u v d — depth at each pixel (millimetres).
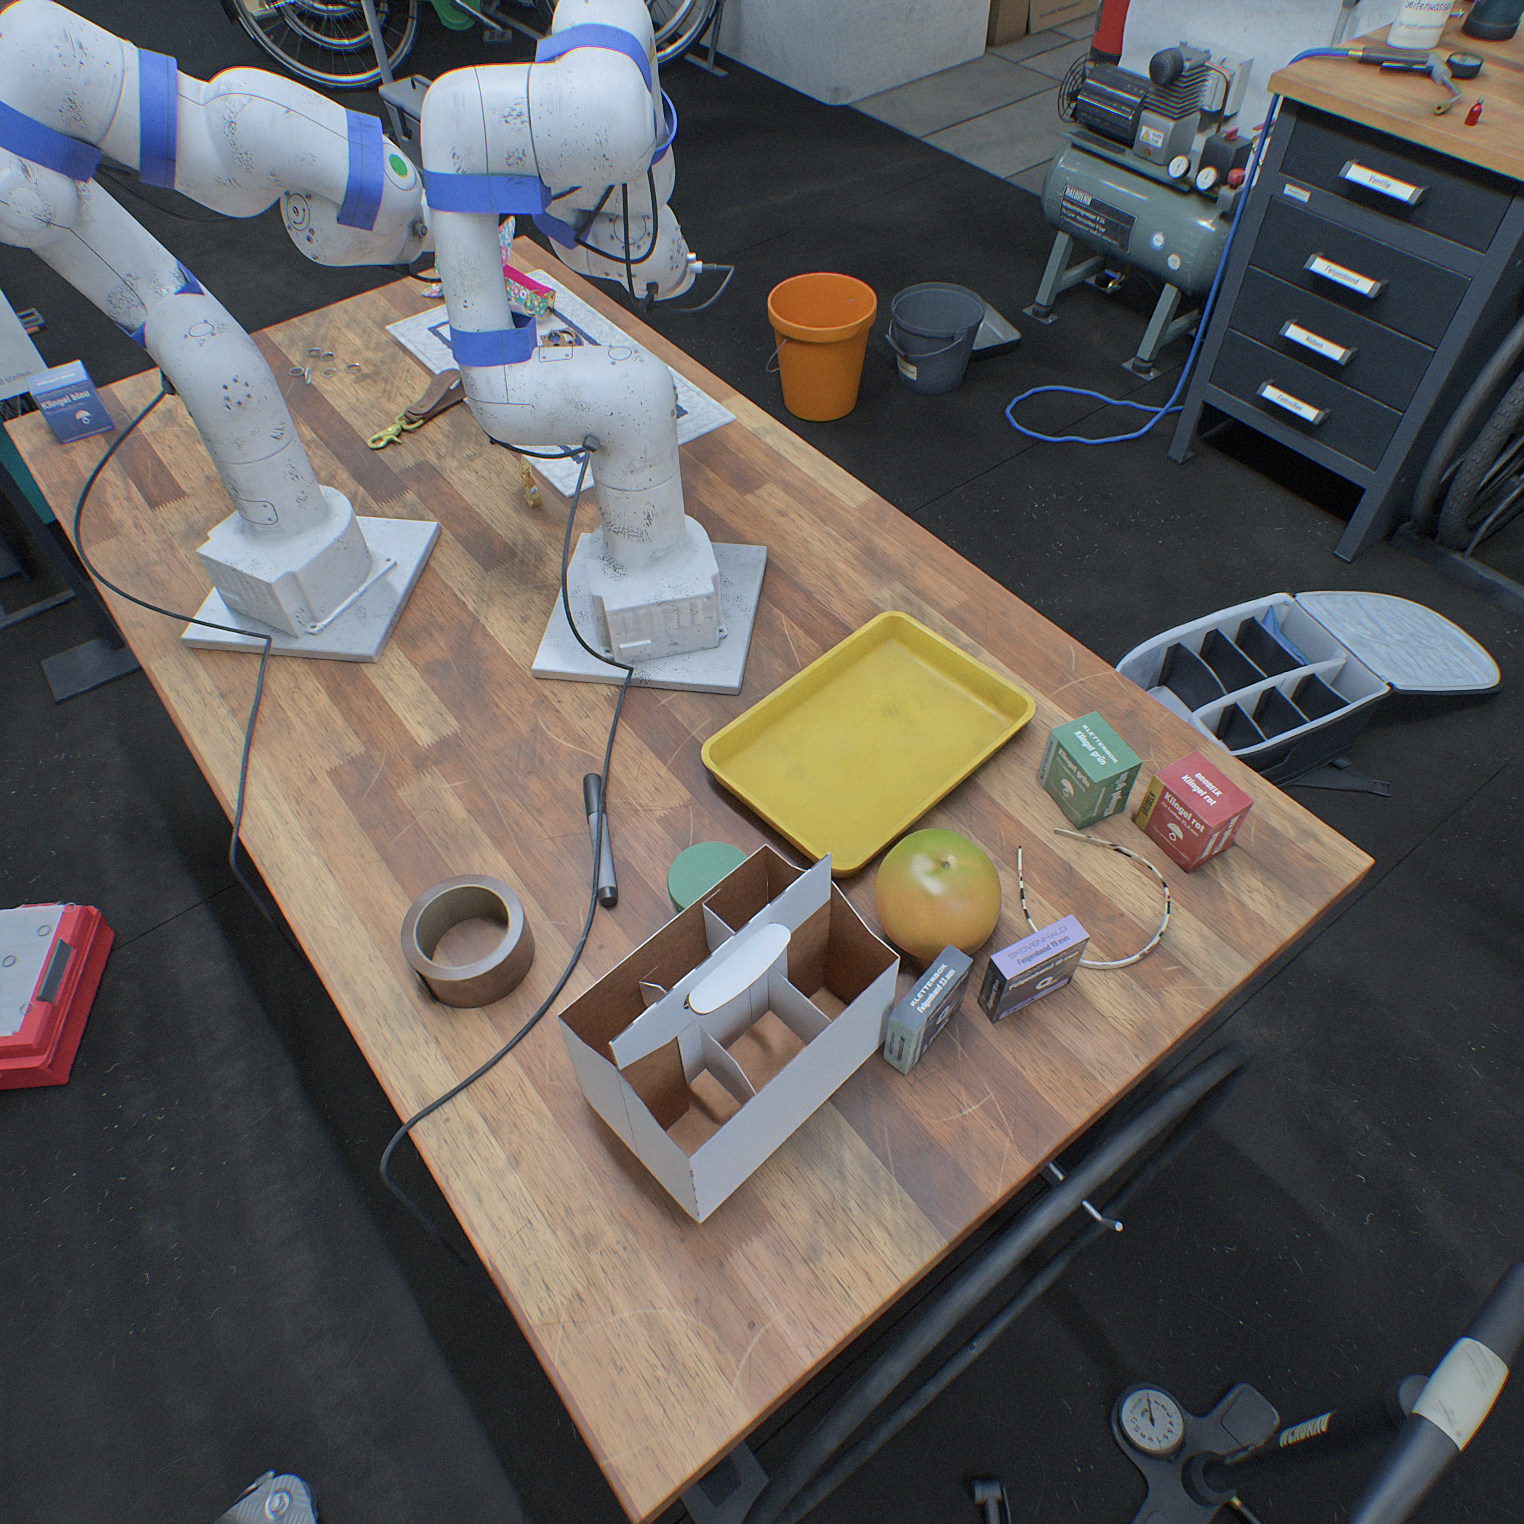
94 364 3000
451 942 894
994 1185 764
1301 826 947
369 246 937
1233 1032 1717
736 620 1102
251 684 1081
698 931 789
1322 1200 1556
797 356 2604
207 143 818
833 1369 1436
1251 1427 1373
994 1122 792
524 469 1202
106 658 2272
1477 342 2010
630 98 777
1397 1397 872
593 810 954
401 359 1443
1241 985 876
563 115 776
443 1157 785
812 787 982
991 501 2546
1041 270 3205
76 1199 1595
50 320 3152
